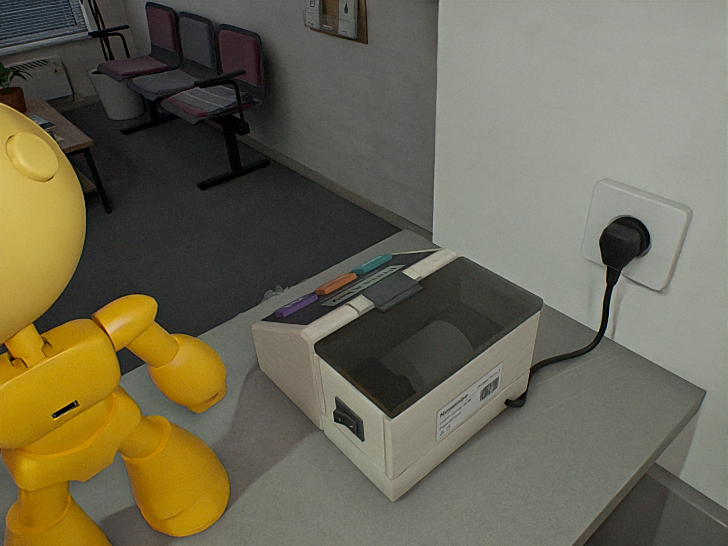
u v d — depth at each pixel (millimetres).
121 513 449
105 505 455
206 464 430
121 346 346
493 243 654
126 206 3178
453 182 664
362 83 2605
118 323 340
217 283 2542
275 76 3169
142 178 3460
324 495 453
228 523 437
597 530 694
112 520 445
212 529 434
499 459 471
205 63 3494
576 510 431
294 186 3269
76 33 4449
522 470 462
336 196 3145
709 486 561
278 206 3087
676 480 583
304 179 3335
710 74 409
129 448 381
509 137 573
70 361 313
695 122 430
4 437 301
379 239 2767
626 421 495
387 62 2418
